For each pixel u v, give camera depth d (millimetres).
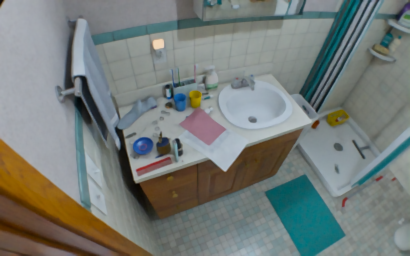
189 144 1081
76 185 442
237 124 1176
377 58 1921
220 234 1617
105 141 744
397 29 1647
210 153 1063
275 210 1765
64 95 479
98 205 533
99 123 715
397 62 1751
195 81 1222
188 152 1055
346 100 2447
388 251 1627
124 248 602
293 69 1605
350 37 1307
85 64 552
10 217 236
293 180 1947
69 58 638
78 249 422
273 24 1194
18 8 332
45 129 363
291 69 1595
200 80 1286
